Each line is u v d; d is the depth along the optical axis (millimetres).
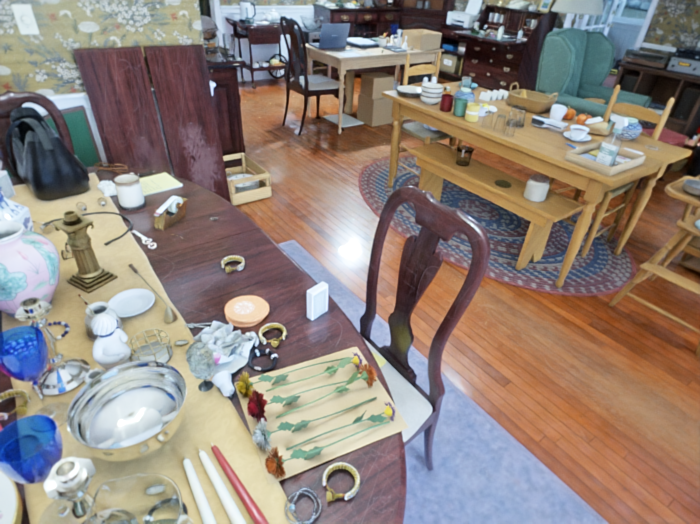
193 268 1397
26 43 2141
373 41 5007
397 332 1438
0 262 1057
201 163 2726
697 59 4487
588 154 2464
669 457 1833
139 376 961
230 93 3469
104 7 2243
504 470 1729
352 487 859
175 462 877
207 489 838
